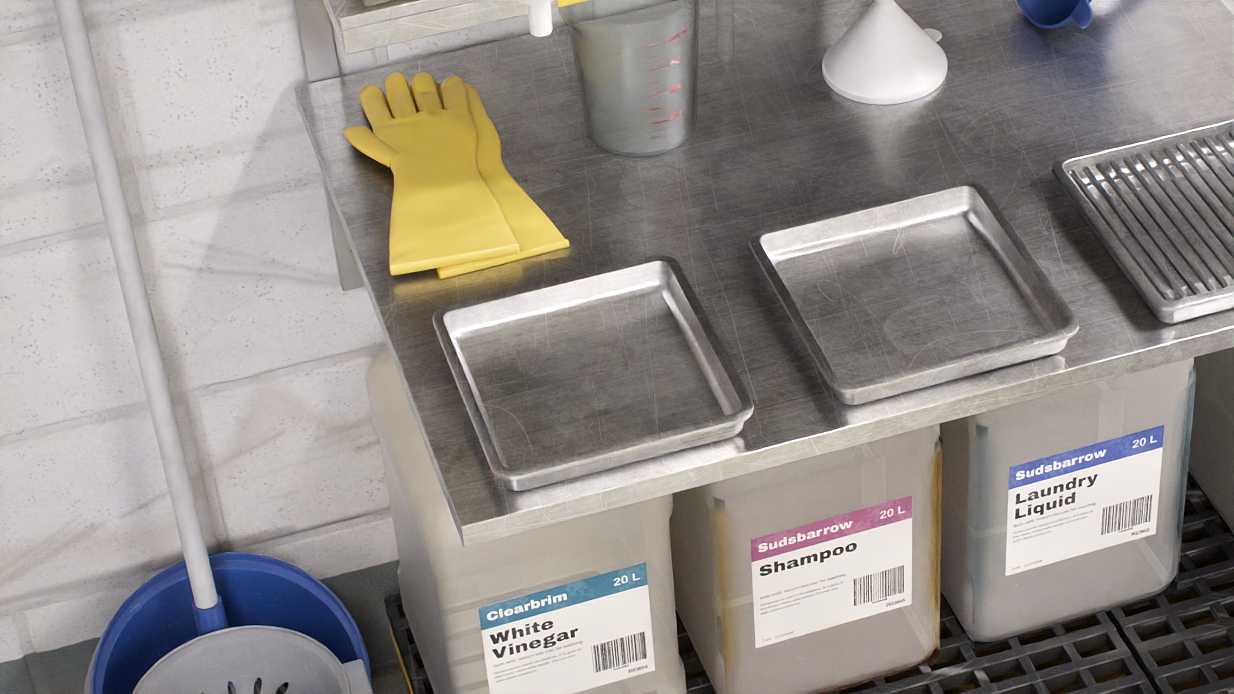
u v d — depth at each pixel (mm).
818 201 2334
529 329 2220
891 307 2210
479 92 2497
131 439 2746
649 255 2291
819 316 2207
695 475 2090
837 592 2707
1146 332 2170
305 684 2701
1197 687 2772
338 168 2419
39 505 2762
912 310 2205
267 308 2697
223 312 2684
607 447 2066
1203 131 2333
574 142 2426
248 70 2526
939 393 2130
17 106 2475
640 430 2114
